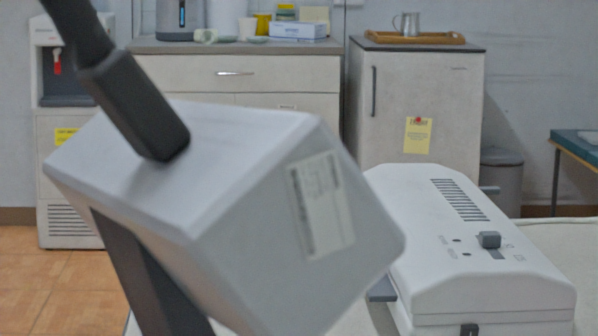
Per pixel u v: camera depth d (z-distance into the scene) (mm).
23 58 3821
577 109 4053
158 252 132
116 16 3812
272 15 3849
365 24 3898
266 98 3436
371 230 122
